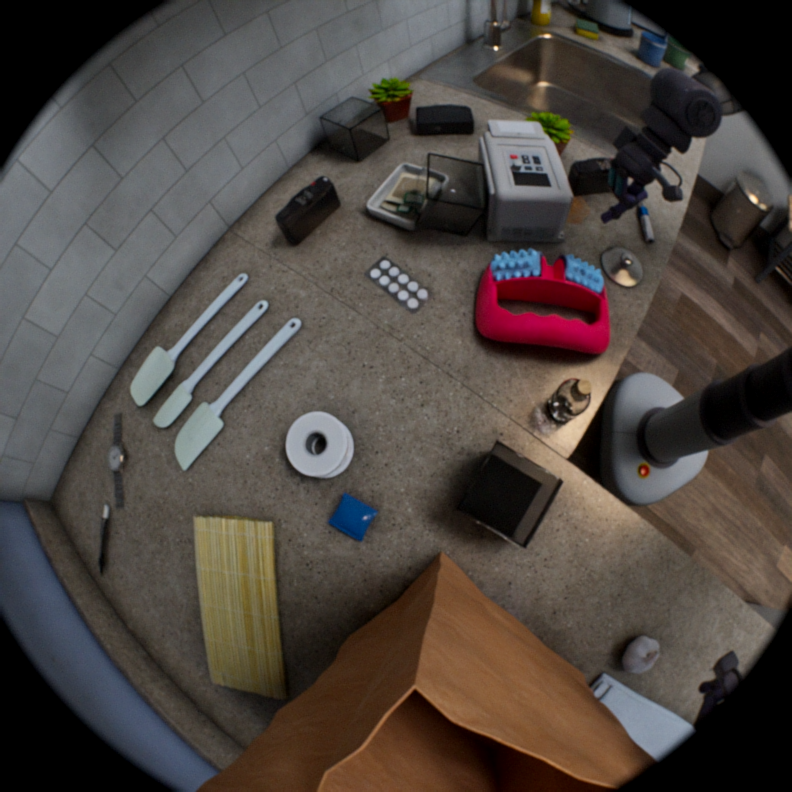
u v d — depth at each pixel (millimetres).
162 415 511
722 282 1366
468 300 506
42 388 425
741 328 1298
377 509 453
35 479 471
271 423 497
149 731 301
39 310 365
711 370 1281
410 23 540
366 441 476
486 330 464
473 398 472
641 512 1200
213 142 457
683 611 358
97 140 304
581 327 416
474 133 590
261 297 550
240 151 508
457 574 395
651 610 369
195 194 495
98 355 504
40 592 352
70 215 337
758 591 988
